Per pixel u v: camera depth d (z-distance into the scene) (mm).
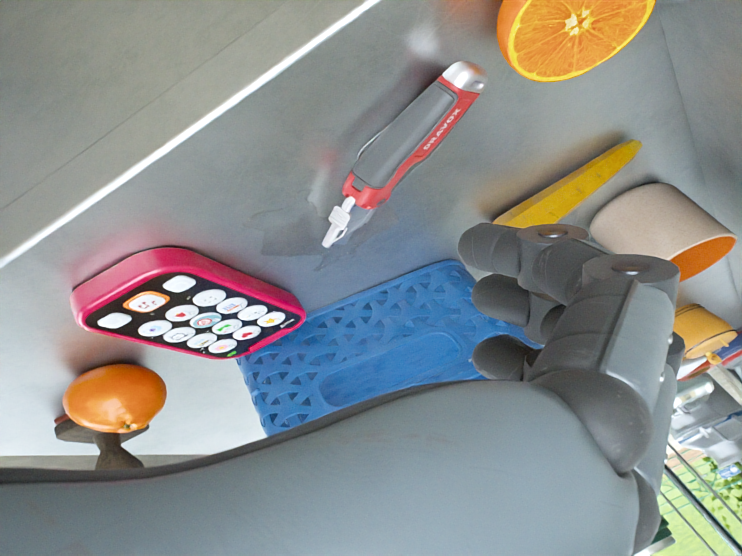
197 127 296
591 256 131
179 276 357
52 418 478
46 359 409
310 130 325
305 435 72
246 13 347
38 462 2357
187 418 573
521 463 71
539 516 71
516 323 167
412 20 291
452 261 502
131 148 309
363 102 322
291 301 438
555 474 73
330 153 345
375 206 367
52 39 425
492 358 172
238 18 349
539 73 312
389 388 440
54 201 320
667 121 453
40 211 322
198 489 63
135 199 319
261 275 421
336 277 461
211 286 377
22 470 62
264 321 435
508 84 353
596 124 421
